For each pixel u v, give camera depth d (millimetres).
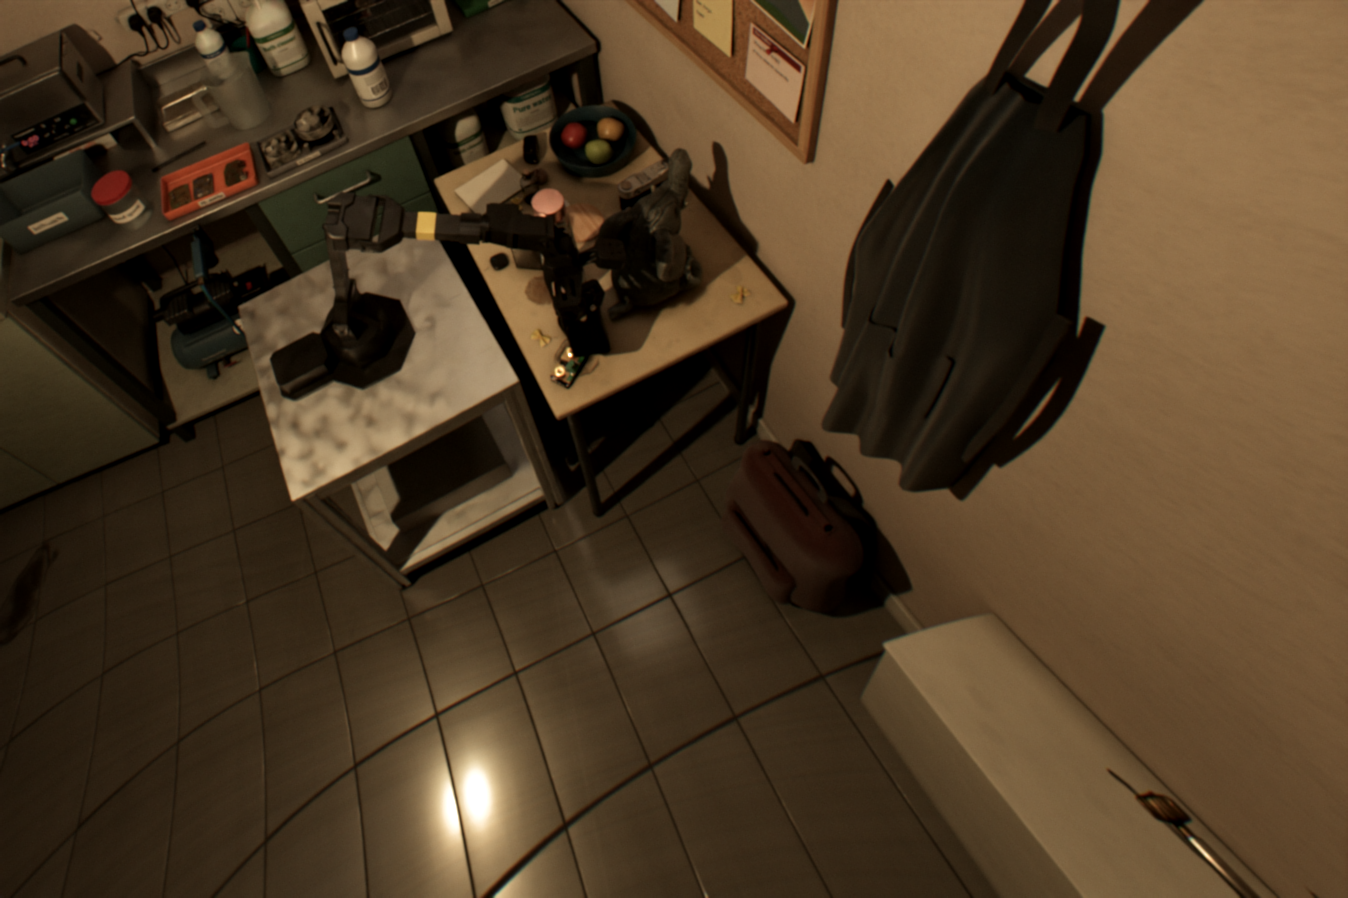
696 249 1523
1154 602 974
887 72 903
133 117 1891
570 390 1385
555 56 1814
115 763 1785
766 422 1831
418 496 1786
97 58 2091
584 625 1700
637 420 2017
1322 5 564
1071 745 1200
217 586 1978
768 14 1077
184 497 2190
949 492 1175
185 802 1703
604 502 1888
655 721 1565
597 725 1580
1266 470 770
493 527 1917
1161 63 624
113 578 2062
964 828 1405
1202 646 966
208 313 2178
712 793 1504
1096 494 928
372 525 1859
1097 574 1014
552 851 1510
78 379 1945
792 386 1585
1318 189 615
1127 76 644
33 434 2026
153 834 1698
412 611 1817
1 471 2083
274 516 2084
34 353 1835
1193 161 646
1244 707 985
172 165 1901
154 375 2535
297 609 1887
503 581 1815
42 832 1774
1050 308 789
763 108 1213
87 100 1838
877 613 1603
